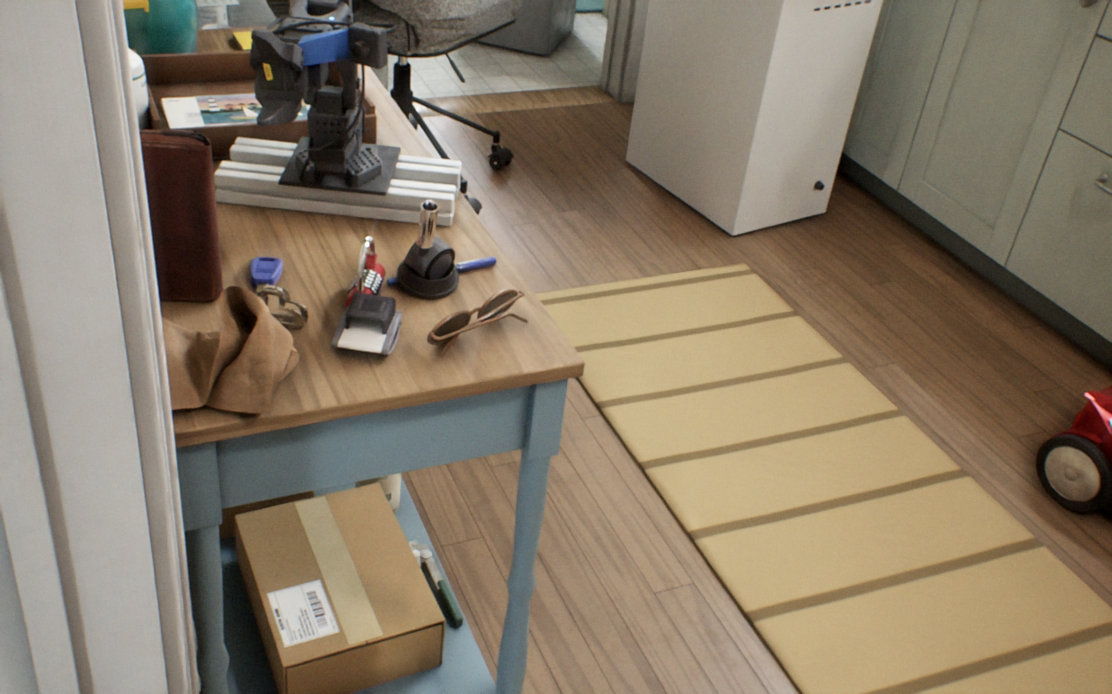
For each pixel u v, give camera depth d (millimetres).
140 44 1780
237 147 1520
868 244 3254
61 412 859
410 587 1632
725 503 2272
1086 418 2344
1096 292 2739
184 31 1797
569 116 3834
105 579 962
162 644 1050
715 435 2454
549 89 3992
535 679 1883
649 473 2325
